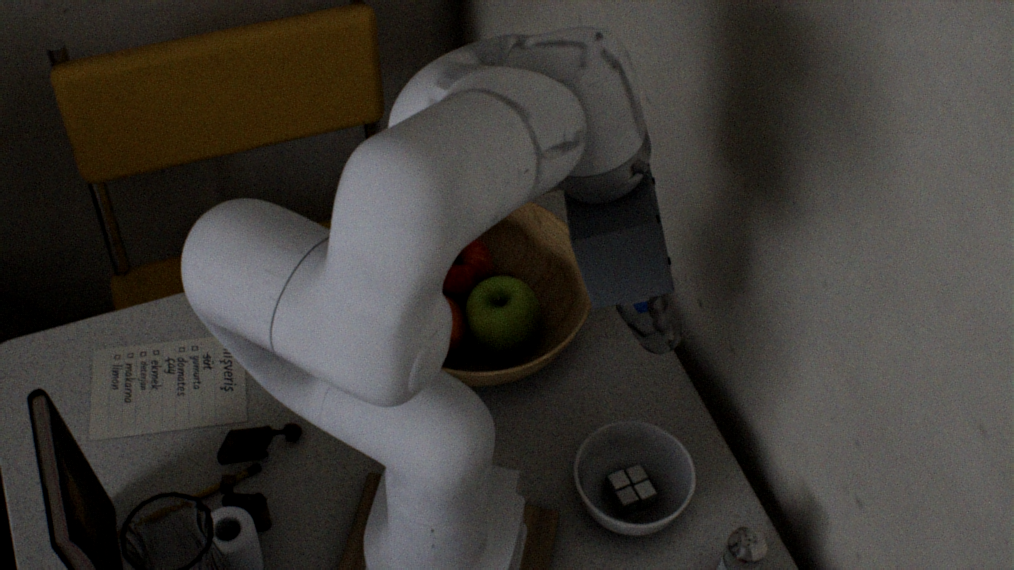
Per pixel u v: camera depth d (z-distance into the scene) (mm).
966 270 833
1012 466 842
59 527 947
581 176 898
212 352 1286
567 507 1190
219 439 1224
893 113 864
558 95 789
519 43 886
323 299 715
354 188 685
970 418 873
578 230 917
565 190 919
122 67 1462
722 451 1232
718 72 1093
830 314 1020
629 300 959
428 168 677
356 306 700
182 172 1835
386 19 1766
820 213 993
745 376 1208
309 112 1588
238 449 1172
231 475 1114
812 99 959
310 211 1995
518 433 1238
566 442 1234
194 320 1312
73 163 1749
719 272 1201
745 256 1139
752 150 1072
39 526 1162
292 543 1159
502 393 1267
